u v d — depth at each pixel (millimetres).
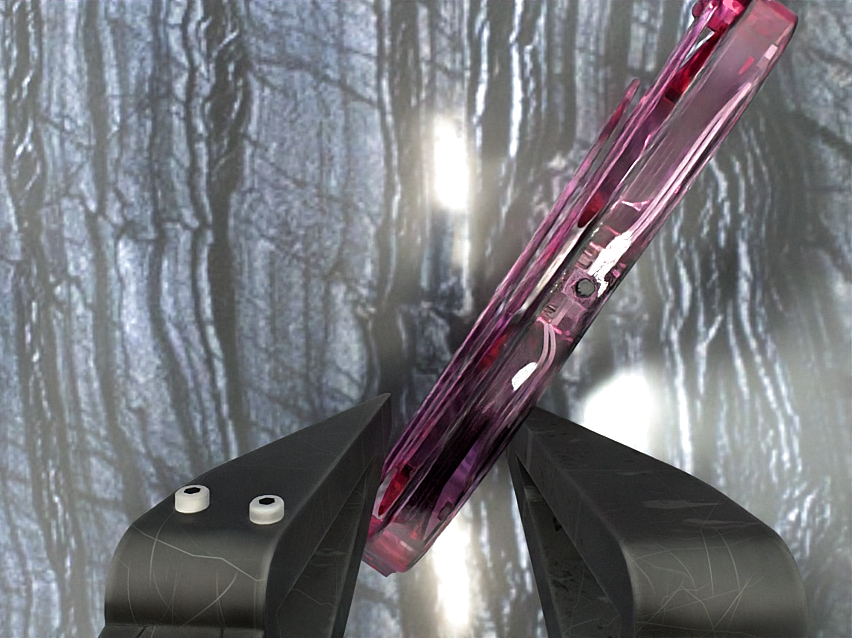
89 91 180
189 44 178
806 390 172
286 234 178
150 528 72
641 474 88
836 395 171
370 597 180
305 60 177
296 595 103
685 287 173
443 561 178
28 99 181
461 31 174
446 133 175
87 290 182
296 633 98
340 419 120
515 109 174
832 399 171
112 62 180
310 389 179
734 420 173
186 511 76
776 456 173
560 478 93
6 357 184
